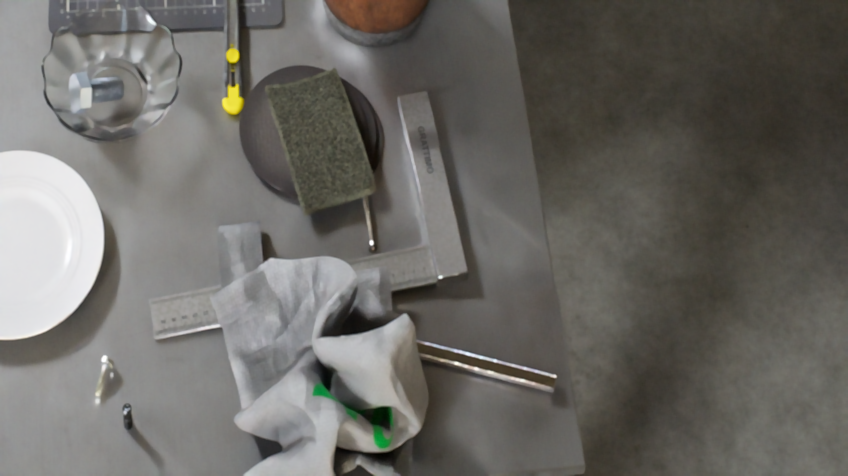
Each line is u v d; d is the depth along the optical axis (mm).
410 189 1916
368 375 1714
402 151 1938
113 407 1795
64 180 1900
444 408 1801
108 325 1837
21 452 1772
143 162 1926
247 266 1862
